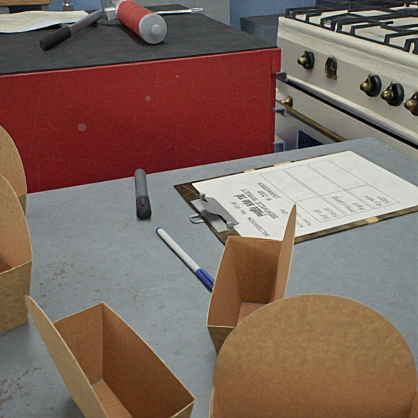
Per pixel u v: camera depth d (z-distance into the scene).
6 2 3.381
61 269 0.644
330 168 0.874
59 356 0.392
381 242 0.676
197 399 0.462
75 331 0.458
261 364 0.372
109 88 0.956
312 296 0.355
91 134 0.981
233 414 0.385
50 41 1.053
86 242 0.697
